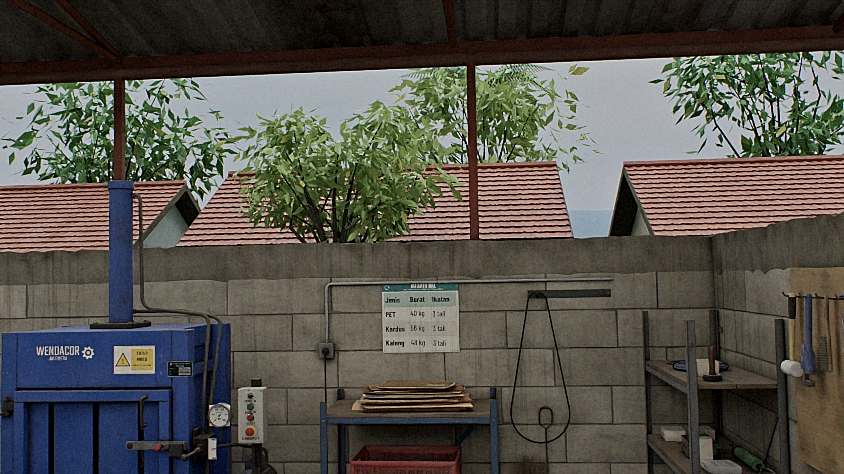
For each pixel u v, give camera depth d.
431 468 4.017
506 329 4.467
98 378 3.719
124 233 3.988
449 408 4.039
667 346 4.383
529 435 4.424
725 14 4.567
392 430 4.493
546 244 4.465
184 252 4.650
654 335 4.390
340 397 4.518
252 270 4.608
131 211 4.029
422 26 4.698
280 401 4.558
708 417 4.344
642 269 4.411
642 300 4.405
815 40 4.430
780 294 3.365
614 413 4.390
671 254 4.403
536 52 4.565
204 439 3.670
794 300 3.038
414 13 4.509
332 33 4.778
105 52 4.603
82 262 4.702
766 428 3.577
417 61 4.622
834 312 2.760
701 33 4.695
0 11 4.483
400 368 4.506
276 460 4.543
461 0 4.407
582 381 4.413
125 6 4.433
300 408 4.546
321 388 4.543
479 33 4.733
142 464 4.612
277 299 4.588
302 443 4.535
